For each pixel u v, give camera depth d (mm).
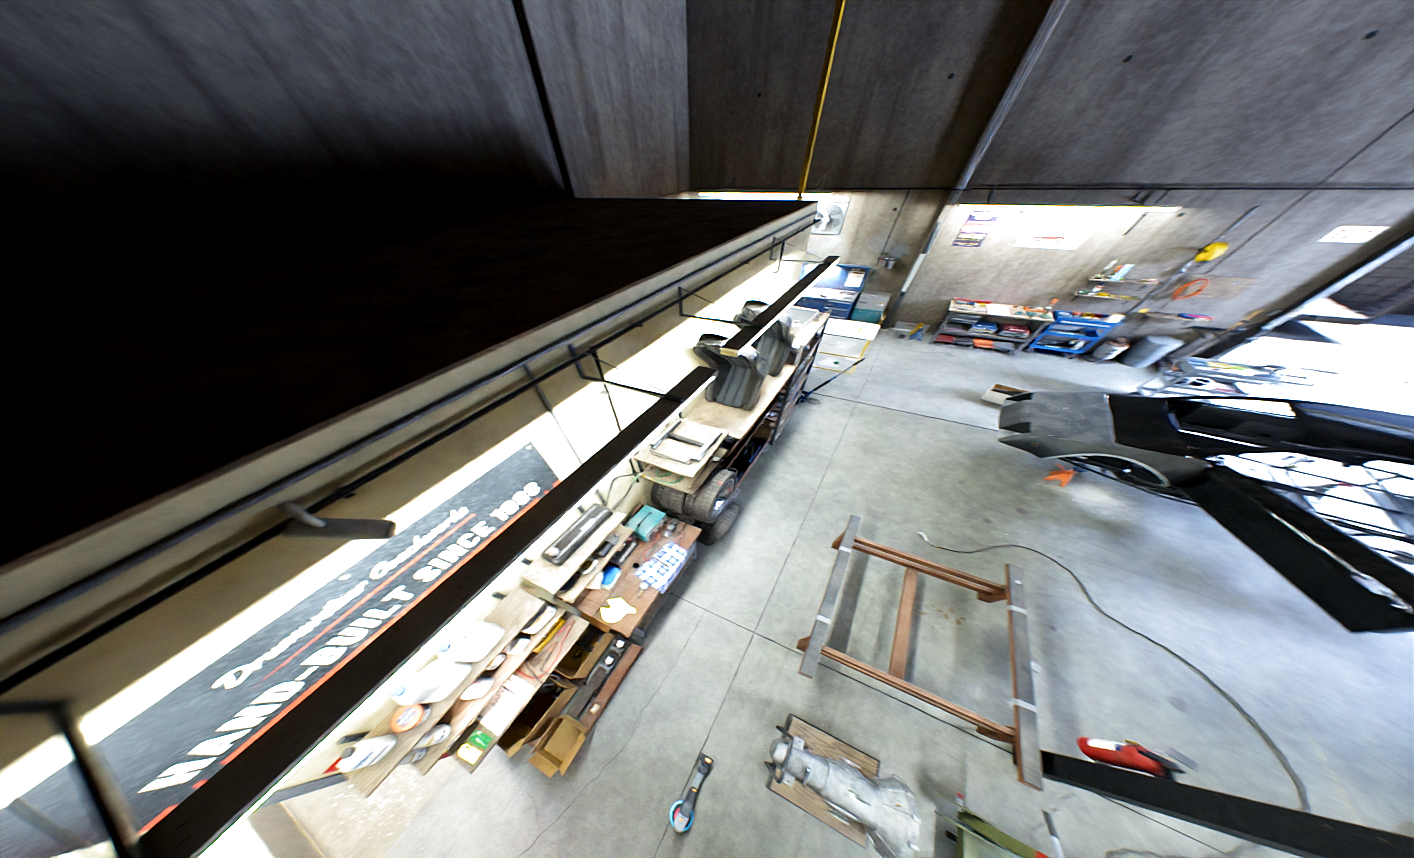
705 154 6571
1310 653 2744
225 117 2430
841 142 5641
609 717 2607
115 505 702
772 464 4570
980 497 4030
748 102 5738
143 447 846
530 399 1468
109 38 2015
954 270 6347
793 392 4540
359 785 1328
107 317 1619
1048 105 4526
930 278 6605
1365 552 2356
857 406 5474
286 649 1067
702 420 2934
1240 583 3175
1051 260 5686
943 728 2485
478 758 1805
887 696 2639
